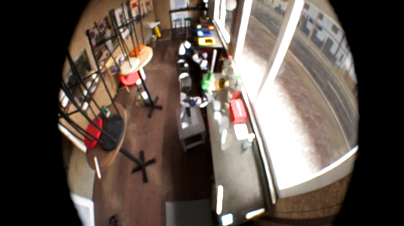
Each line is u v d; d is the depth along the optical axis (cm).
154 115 213.4
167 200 141.0
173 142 188.2
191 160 174.9
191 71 287.8
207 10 335.0
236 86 106.8
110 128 74.9
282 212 55.1
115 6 173.4
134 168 152.4
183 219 129.4
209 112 112.4
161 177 157.0
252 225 98.8
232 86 106.5
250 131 95.0
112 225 98.0
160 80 266.9
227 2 99.6
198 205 141.1
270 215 68.7
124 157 164.0
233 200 73.6
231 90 108.2
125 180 144.7
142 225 115.6
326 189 25.3
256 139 97.8
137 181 148.0
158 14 490.7
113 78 222.3
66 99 67.9
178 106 227.6
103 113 71.6
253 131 103.4
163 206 135.8
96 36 252.9
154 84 259.1
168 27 562.5
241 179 81.6
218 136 99.8
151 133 193.3
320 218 23.9
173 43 375.3
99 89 169.2
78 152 141.9
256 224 90.1
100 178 133.7
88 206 88.1
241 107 106.2
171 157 174.8
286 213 50.9
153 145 182.1
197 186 155.4
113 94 225.4
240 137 98.3
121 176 146.4
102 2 117.8
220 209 70.1
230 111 113.9
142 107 222.0
